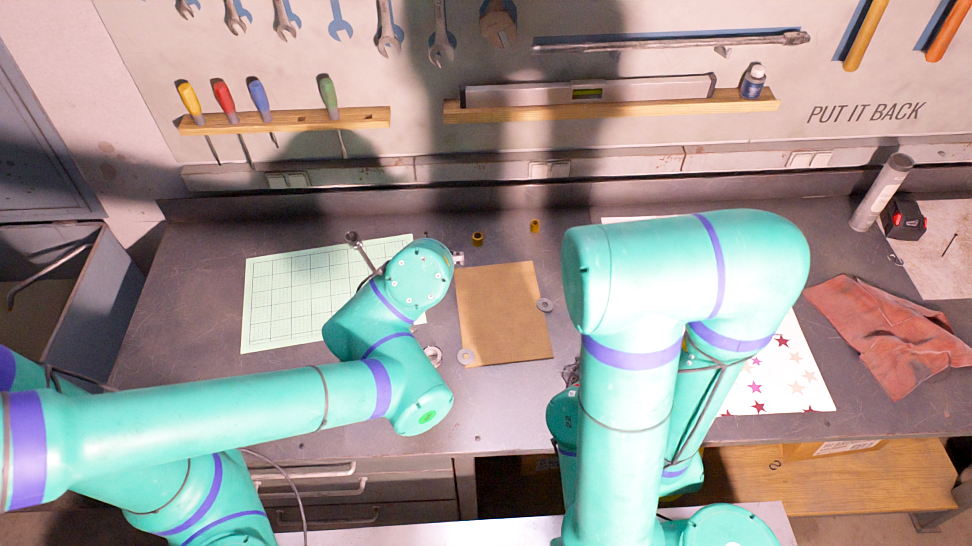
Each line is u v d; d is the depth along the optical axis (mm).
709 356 786
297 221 1754
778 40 1356
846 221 1708
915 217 1616
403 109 1512
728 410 1363
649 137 1608
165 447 667
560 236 1696
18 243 1754
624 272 632
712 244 644
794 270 653
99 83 1454
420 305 952
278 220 1758
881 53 1437
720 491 1922
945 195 1762
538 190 1713
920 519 2044
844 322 1500
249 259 1665
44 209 1672
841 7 1344
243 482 1104
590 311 640
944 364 1420
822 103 1542
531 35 1370
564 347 1475
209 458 1020
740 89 1469
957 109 1572
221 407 710
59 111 1511
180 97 1463
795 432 1329
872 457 1979
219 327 1532
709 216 673
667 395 735
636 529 855
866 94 1526
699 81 1434
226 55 1382
